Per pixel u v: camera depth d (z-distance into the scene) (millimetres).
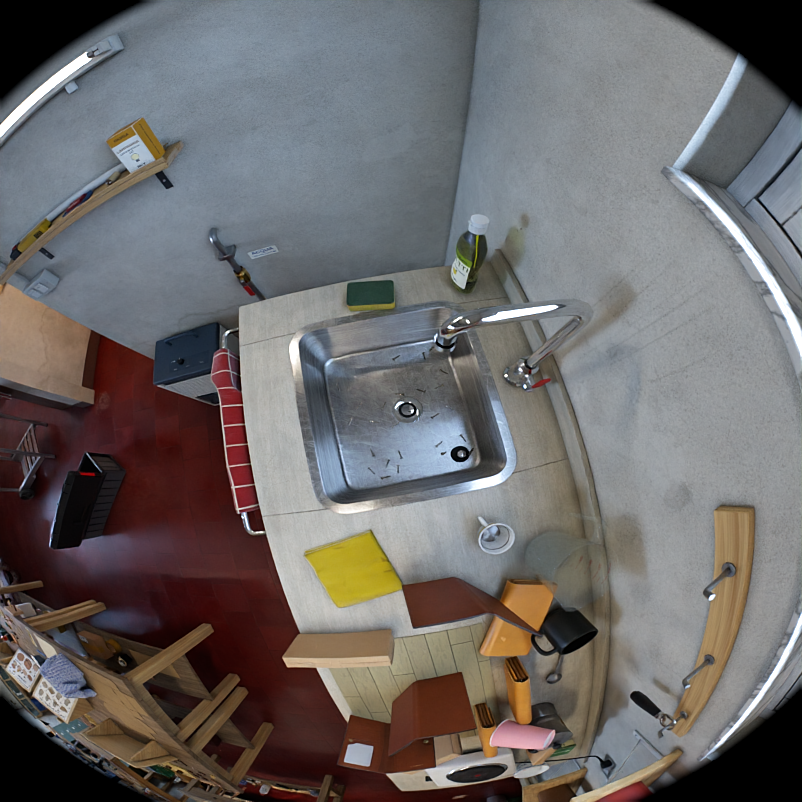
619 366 357
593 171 251
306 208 677
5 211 200
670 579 259
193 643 961
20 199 211
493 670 412
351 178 605
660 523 298
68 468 1430
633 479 359
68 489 963
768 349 133
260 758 739
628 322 316
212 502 1378
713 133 81
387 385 737
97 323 832
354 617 461
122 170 328
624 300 310
